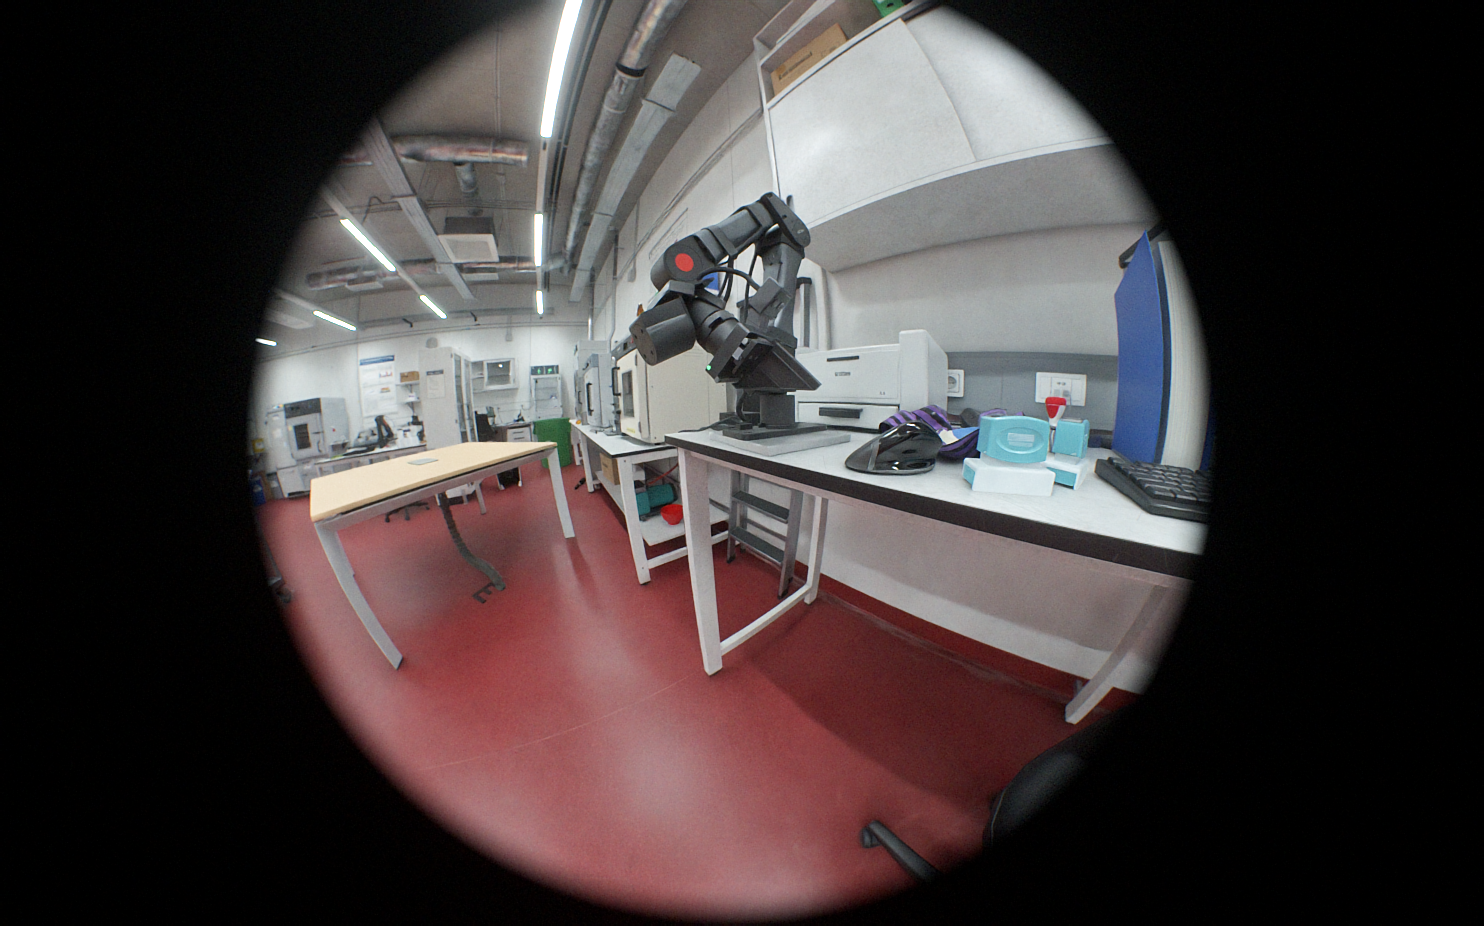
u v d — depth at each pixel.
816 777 0.355
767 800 0.309
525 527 1.766
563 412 5.108
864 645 0.799
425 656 0.481
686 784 0.354
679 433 0.580
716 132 1.228
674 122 1.418
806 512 1.222
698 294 0.309
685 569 1.412
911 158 0.341
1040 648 0.382
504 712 0.433
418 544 1.197
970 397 0.570
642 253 2.482
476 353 3.728
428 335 2.992
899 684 0.590
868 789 0.289
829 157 0.494
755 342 0.261
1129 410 0.148
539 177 1.211
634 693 0.639
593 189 1.986
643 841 0.190
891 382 0.439
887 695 0.563
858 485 0.229
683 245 0.283
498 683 0.528
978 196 0.317
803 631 0.928
